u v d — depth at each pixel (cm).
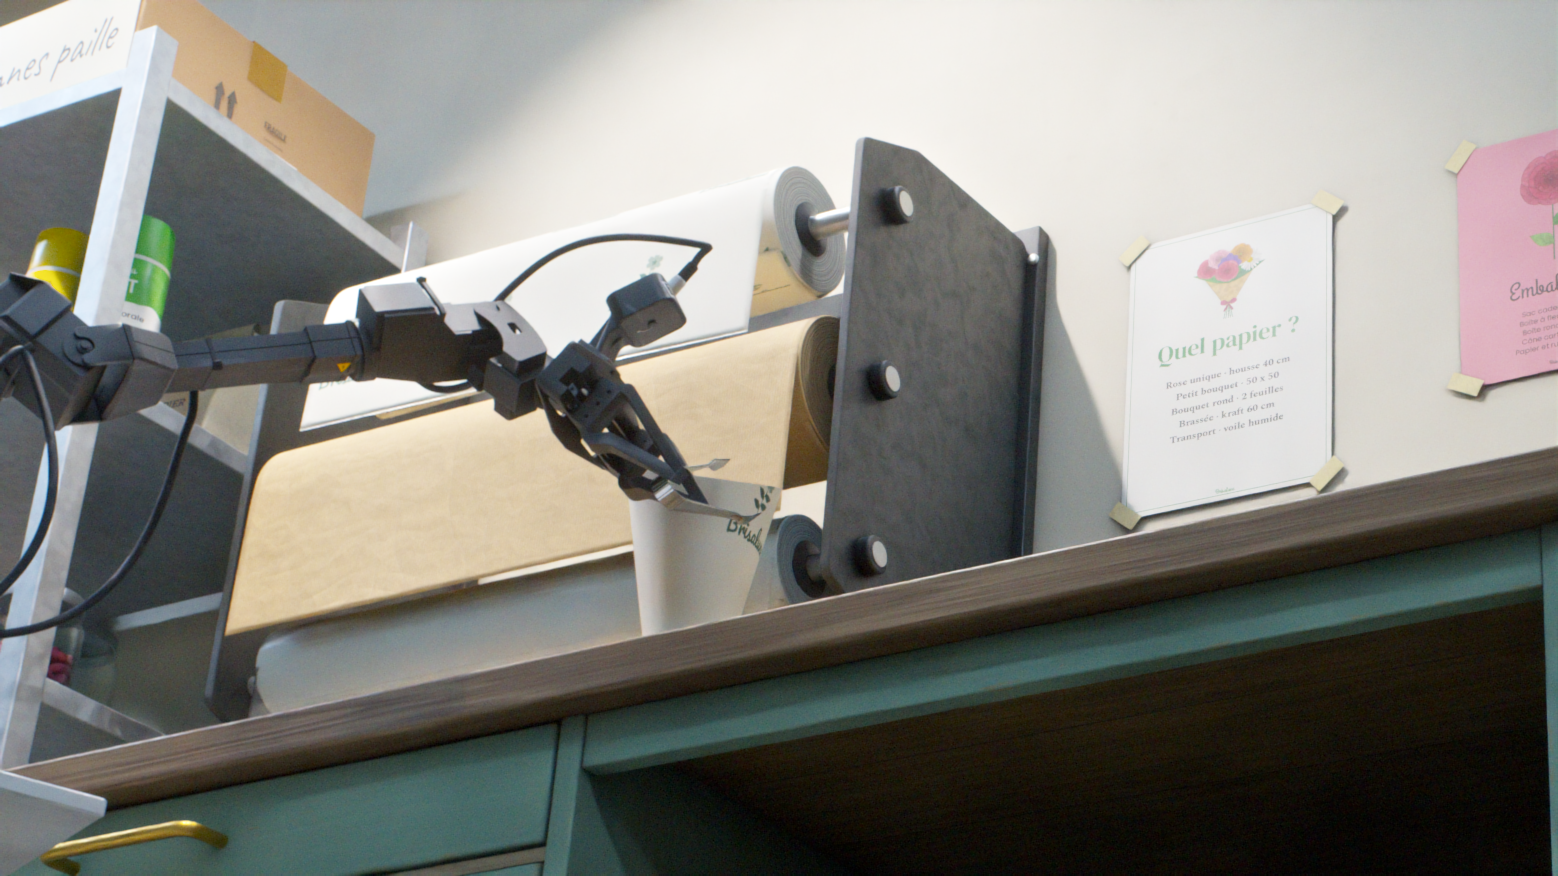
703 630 179.5
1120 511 251.9
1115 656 168.4
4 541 285.4
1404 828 203.5
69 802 161.0
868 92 287.0
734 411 231.8
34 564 247.4
